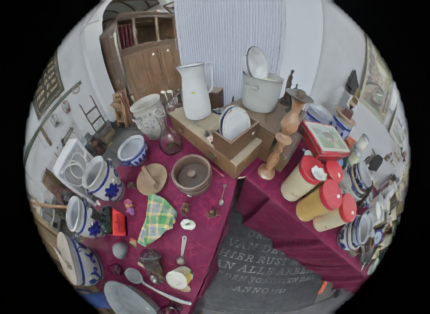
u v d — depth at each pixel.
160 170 0.609
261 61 0.517
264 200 0.612
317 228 0.371
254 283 0.682
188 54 0.775
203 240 0.417
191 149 0.718
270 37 0.494
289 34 0.432
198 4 0.357
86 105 1.376
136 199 0.522
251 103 0.573
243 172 0.610
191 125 0.652
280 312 0.322
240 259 0.871
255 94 0.521
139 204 0.507
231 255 0.904
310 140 0.395
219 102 0.831
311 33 0.325
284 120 0.344
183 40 0.664
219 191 0.552
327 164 0.364
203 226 0.455
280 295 0.513
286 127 0.343
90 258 0.183
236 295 0.607
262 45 0.571
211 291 0.652
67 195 0.941
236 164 0.484
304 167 0.365
